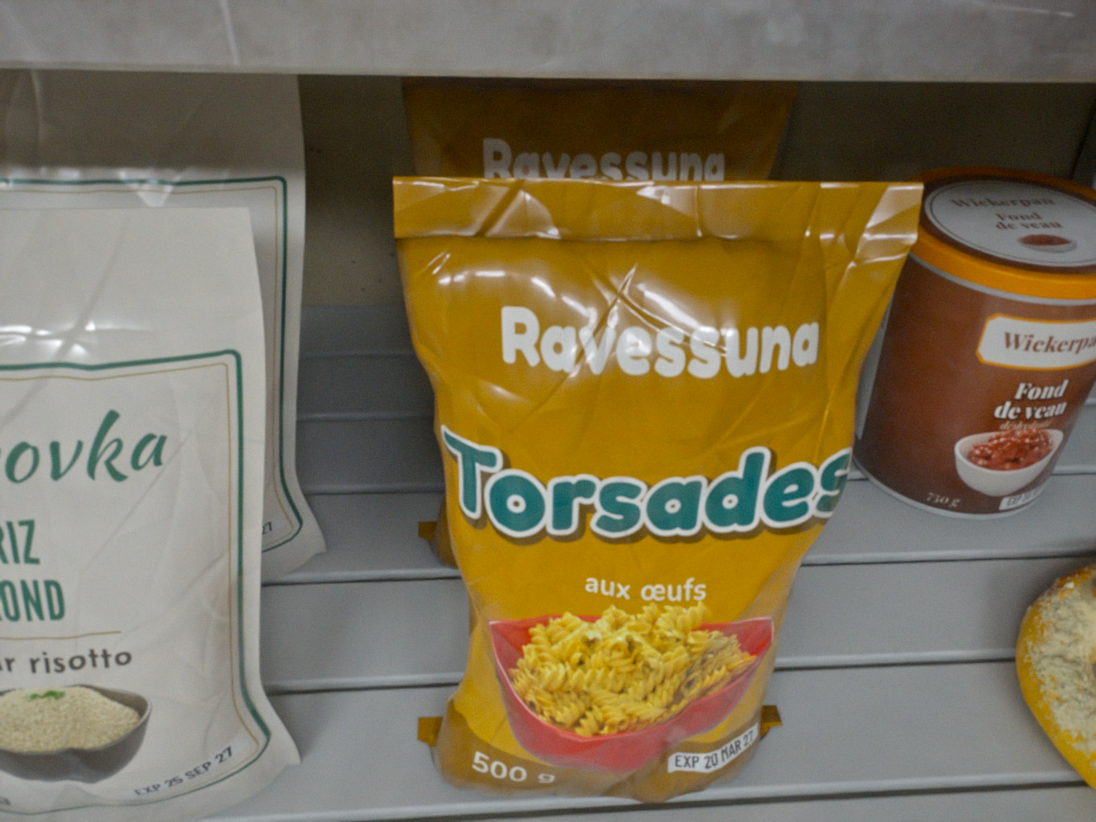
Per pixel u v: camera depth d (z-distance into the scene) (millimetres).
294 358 445
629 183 297
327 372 636
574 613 341
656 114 390
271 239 410
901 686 465
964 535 546
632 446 309
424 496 550
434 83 394
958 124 681
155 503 317
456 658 466
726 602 338
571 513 321
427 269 292
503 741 384
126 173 388
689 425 303
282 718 436
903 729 447
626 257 295
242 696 384
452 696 407
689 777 402
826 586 512
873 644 483
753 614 347
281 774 416
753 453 317
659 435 306
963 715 454
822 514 336
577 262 294
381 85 630
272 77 379
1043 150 698
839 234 309
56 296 290
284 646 467
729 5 176
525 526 321
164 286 292
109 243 283
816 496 332
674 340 295
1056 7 182
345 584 498
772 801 426
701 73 182
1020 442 522
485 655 380
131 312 295
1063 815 418
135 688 341
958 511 551
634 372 298
